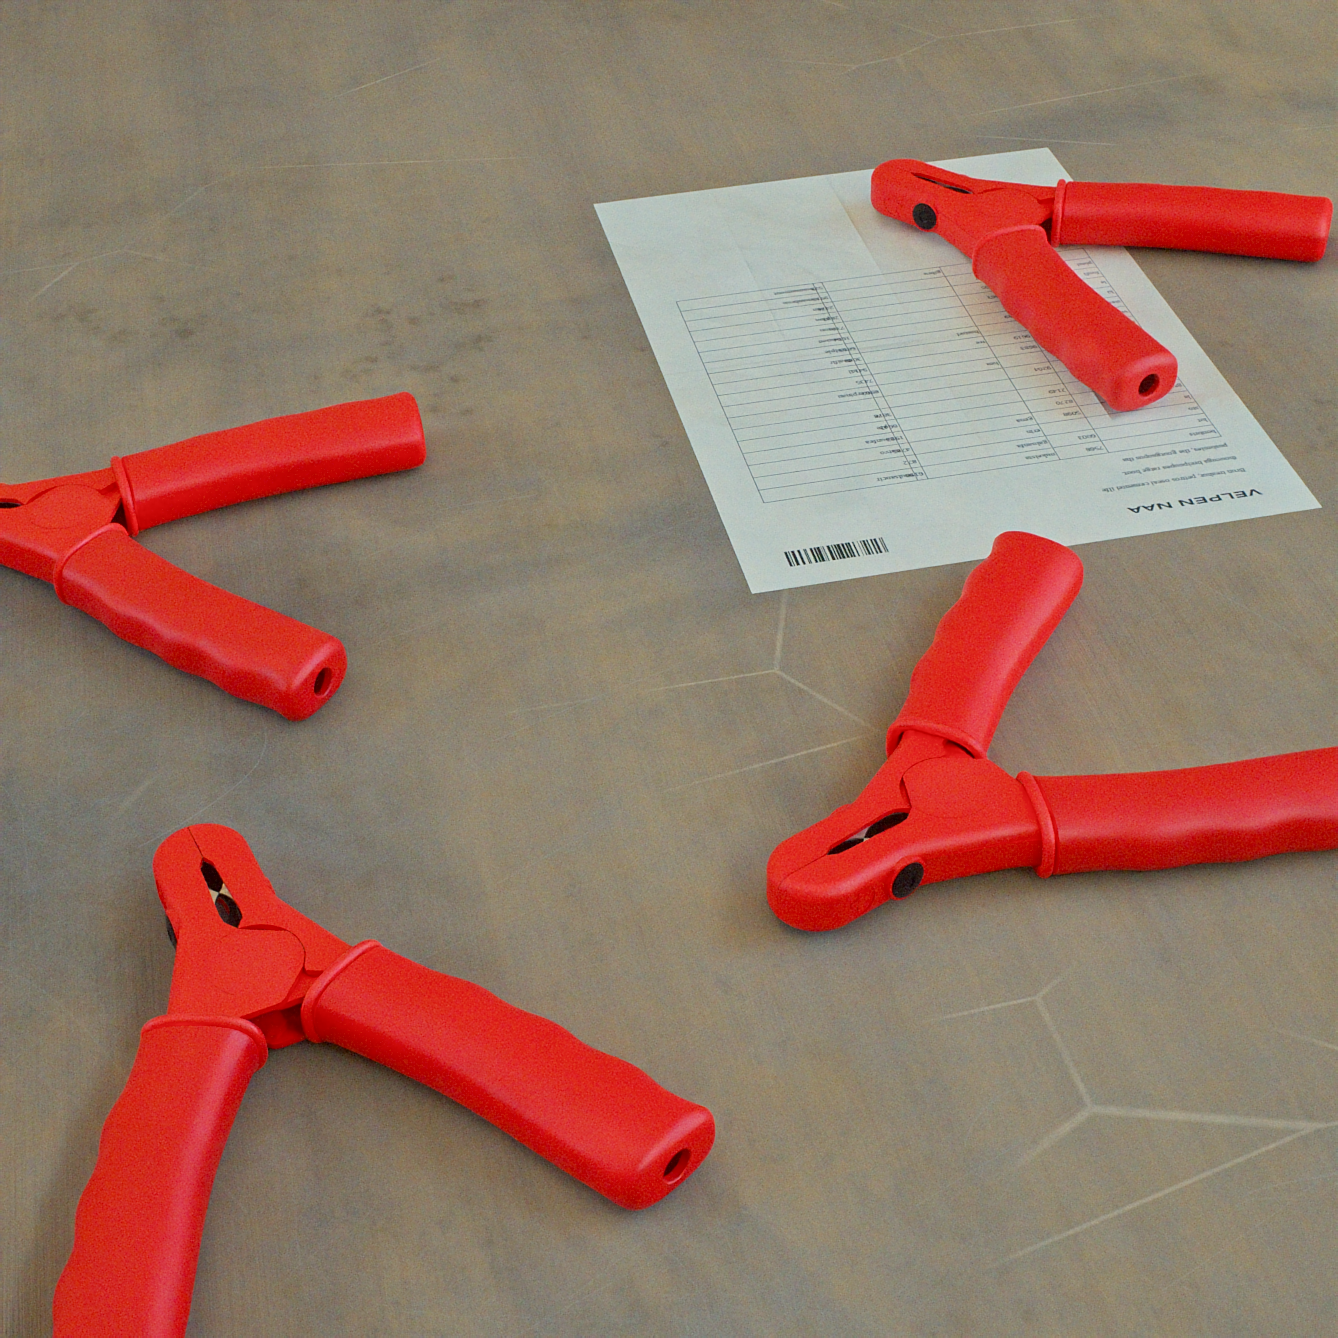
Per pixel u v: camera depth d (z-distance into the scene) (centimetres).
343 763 75.5
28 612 82.3
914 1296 58.8
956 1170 61.8
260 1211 61.5
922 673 74.7
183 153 110.1
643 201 104.6
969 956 67.9
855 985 67.1
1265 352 93.1
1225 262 98.8
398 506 86.6
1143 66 114.0
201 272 101.0
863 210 103.3
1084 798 69.6
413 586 82.8
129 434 91.1
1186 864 69.7
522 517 85.8
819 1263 59.7
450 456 89.1
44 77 117.4
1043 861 69.1
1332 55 114.5
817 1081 64.4
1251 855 69.5
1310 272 97.9
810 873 67.7
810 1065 64.9
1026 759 74.5
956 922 69.0
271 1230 61.0
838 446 88.7
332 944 66.2
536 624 80.8
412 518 86.0
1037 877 70.3
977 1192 61.2
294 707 76.0
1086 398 90.8
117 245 103.2
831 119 110.5
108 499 84.4
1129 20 118.3
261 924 66.9
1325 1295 58.3
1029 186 100.1
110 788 74.9
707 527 84.9
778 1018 66.3
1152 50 115.4
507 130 110.7
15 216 105.7
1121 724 75.7
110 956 69.0
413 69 116.4
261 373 94.3
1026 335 94.6
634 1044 65.7
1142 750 74.6
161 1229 58.5
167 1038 63.3
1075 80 113.0
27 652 80.6
